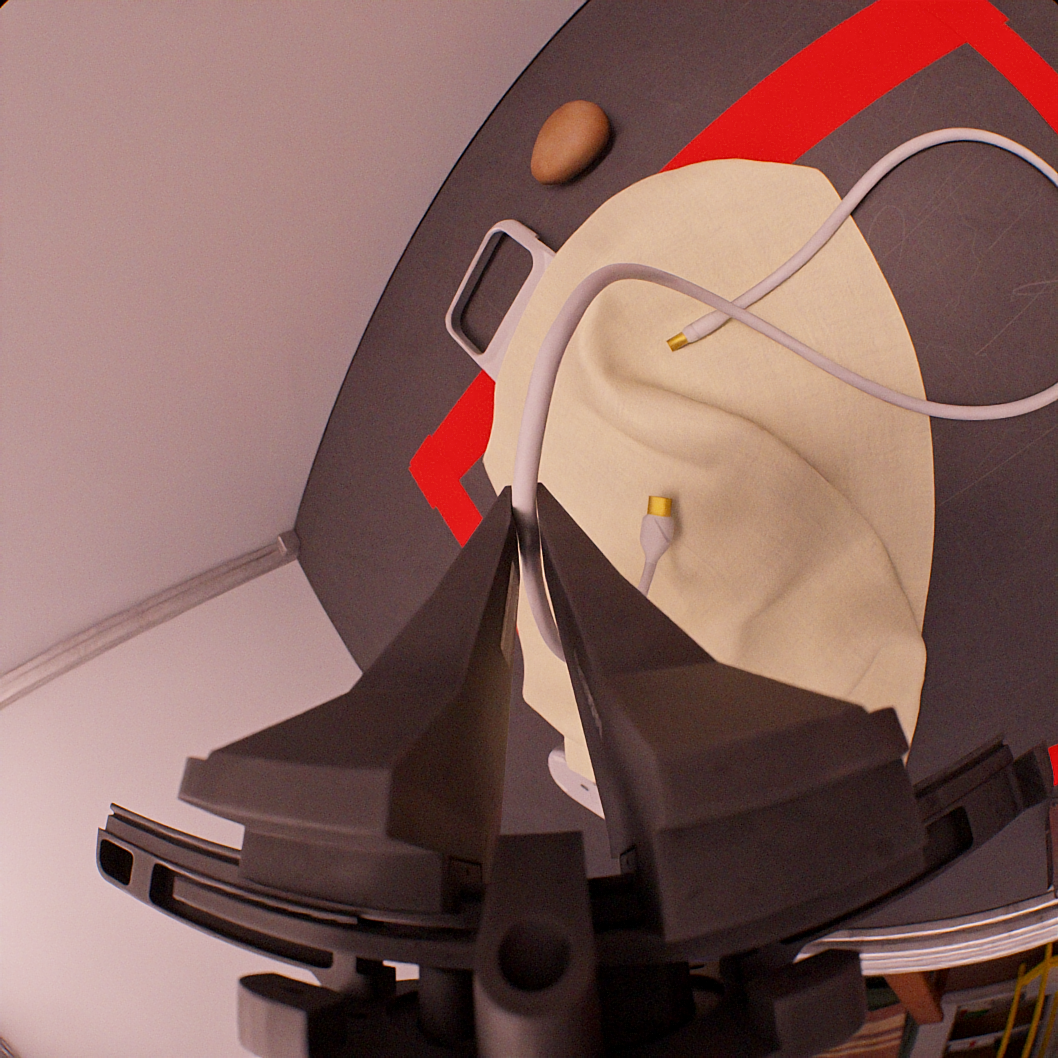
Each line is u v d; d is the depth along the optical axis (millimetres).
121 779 328
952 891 137
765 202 117
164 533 350
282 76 93
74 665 337
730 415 153
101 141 60
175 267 148
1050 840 70
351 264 237
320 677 566
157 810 341
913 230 93
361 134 149
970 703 129
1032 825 95
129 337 160
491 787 70
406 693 53
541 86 150
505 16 108
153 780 357
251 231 164
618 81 130
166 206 114
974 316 90
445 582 73
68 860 216
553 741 351
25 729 254
